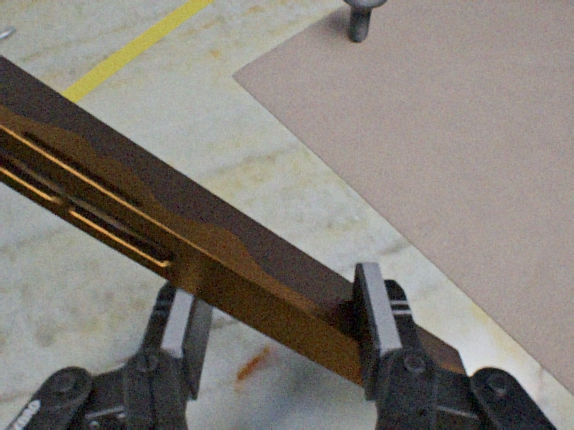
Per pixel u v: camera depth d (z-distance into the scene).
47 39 0.312
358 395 0.203
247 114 0.276
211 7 0.322
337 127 0.270
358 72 0.290
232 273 0.123
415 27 0.309
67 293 0.226
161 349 0.109
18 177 0.110
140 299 0.225
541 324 0.215
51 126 0.115
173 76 0.292
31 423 0.090
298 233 0.240
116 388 0.105
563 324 0.215
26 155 0.106
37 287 0.228
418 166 0.257
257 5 0.322
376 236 0.239
